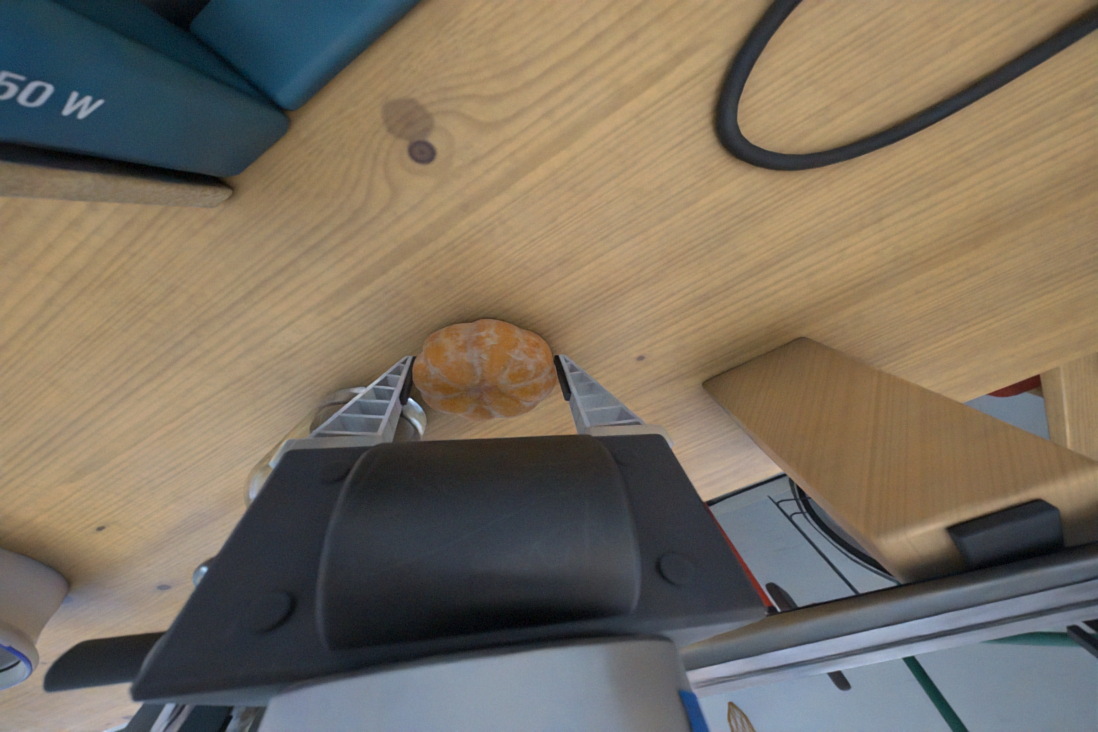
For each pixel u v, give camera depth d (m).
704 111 0.125
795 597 1.286
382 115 0.119
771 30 0.109
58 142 0.075
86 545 0.232
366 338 0.164
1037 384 0.532
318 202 0.132
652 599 0.060
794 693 1.103
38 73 0.062
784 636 0.110
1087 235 0.162
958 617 0.098
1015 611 0.098
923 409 0.121
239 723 0.857
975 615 0.098
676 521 0.073
